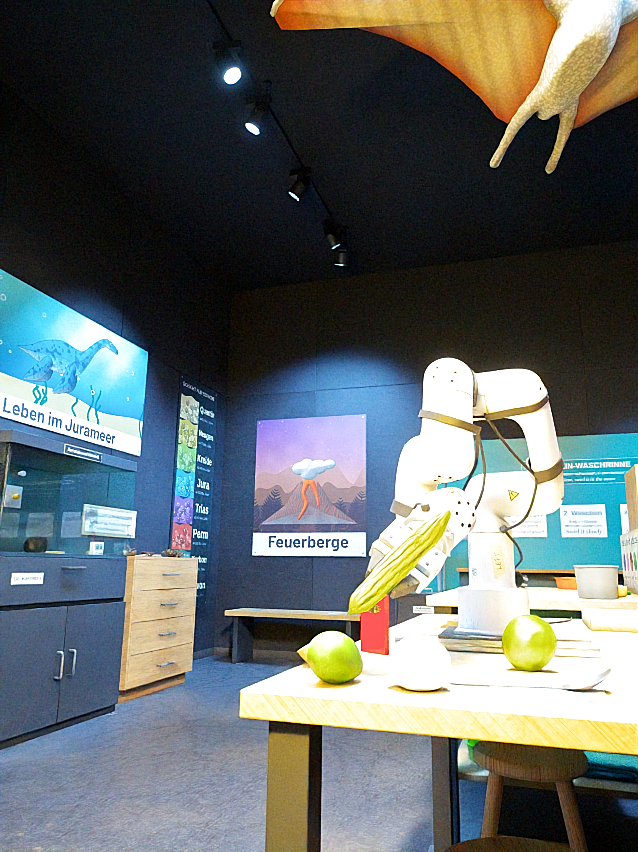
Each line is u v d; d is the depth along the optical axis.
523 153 4.339
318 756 0.727
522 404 1.024
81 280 4.339
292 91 3.801
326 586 5.639
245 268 6.081
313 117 4.019
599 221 5.173
